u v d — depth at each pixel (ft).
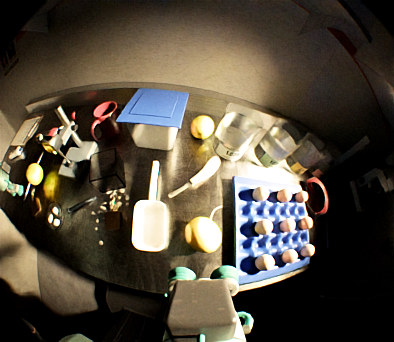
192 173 1.267
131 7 0.487
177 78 1.444
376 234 2.240
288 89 1.402
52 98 1.033
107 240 0.815
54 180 0.842
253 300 2.939
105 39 0.755
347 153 2.305
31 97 0.832
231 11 0.643
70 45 0.569
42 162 0.846
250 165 1.473
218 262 0.945
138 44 0.954
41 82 0.750
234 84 1.494
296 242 1.088
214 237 0.816
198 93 1.491
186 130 1.501
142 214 0.981
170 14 0.677
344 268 3.455
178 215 1.062
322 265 3.827
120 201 0.991
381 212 2.288
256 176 1.422
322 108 1.493
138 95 1.049
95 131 1.228
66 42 0.486
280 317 2.547
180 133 1.461
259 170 1.472
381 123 1.026
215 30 0.872
